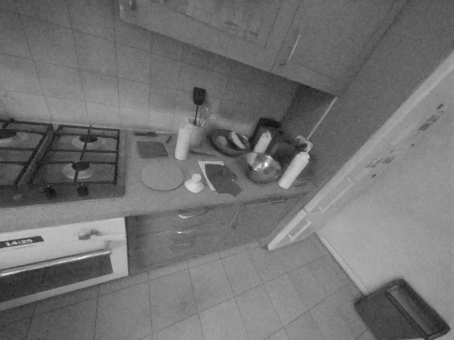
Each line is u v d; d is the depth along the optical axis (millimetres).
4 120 749
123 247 792
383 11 804
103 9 687
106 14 698
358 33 832
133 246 895
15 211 524
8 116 795
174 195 763
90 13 681
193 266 1410
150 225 828
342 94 1064
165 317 1119
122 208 640
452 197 1227
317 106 1208
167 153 966
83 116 908
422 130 1066
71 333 948
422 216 1355
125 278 1209
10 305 763
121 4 479
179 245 996
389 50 869
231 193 887
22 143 714
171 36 567
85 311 1028
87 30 708
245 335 1177
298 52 781
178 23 552
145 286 1210
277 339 1216
